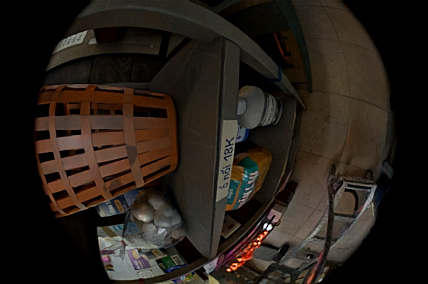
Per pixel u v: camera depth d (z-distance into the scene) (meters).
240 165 0.267
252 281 0.591
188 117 0.102
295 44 0.398
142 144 0.091
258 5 0.090
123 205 0.206
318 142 0.568
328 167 0.501
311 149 0.611
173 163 0.123
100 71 0.172
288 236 0.675
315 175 0.580
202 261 0.140
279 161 0.317
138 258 0.695
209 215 0.098
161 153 0.108
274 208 0.509
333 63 0.366
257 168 0.261
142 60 0.260
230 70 0.072
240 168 0.244
